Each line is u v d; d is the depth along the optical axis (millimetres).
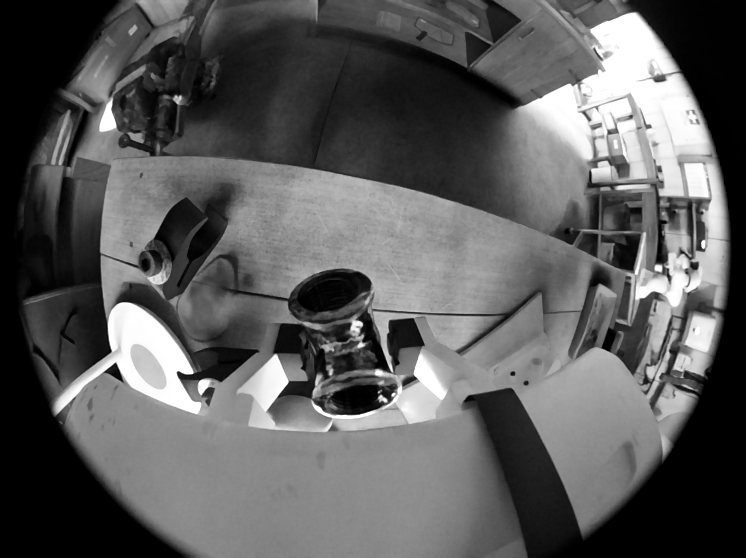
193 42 460
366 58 941
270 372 61
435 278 251
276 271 211
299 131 920
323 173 212
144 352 158
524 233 282
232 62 765
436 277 252
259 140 880
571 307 345
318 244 218
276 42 807
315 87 906
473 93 1110
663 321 613
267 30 772
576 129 1448
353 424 248
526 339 296
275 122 887
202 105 768
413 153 1056
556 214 1373
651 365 560
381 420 258
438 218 245
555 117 1337
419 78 1022
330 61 901
